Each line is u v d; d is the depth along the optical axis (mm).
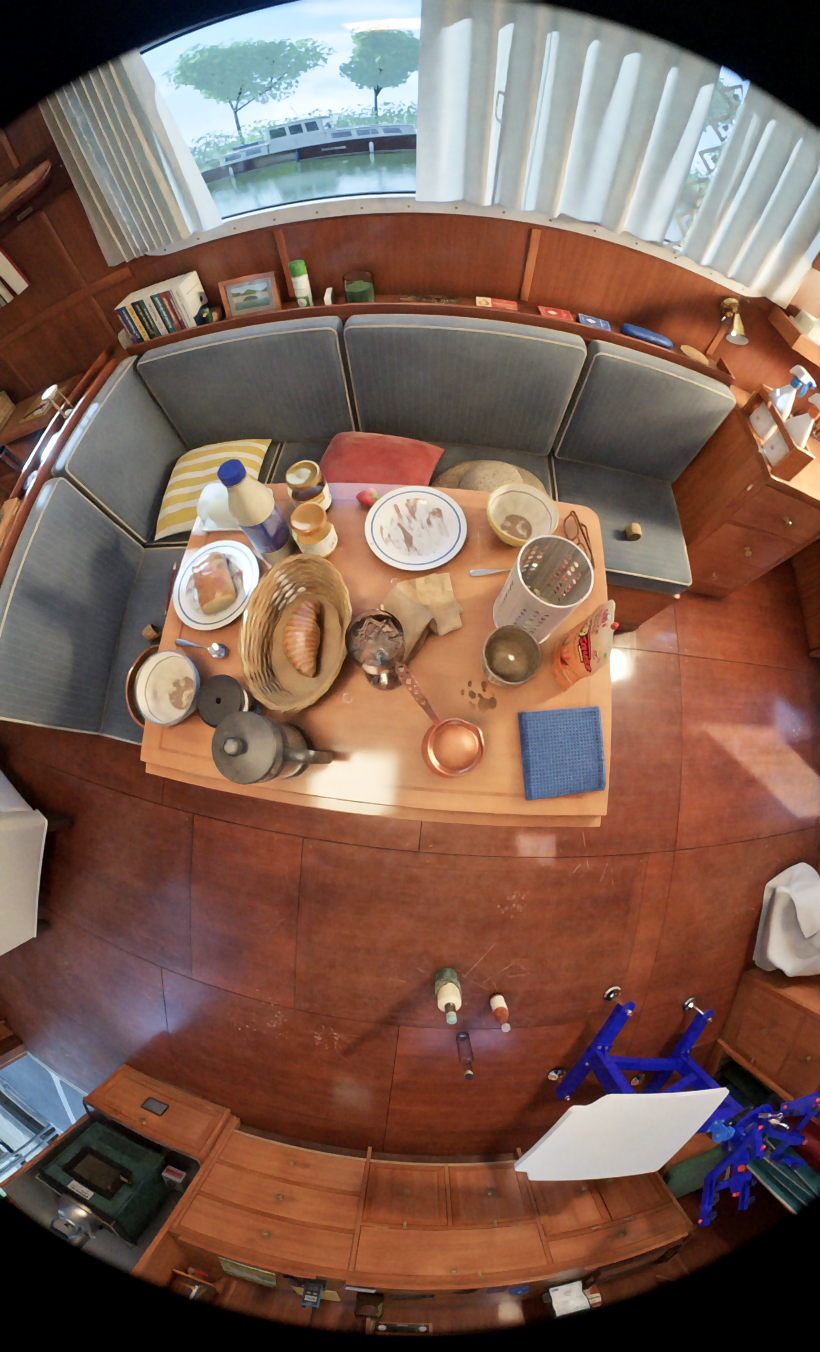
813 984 705
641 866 1215
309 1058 1041
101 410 723
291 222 546
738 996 985
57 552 704
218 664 687
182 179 334
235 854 1263
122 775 1332
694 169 220
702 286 532
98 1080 887
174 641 701
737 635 1420
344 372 881
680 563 1030
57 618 738
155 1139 570
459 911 1207
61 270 465
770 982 870
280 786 634
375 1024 1092
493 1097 971
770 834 1198
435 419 1023
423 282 740
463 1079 1007
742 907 1127
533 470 1110
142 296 618
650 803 1272
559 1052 1023
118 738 942
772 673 1373
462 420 1017
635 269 567
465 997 1118
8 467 1116
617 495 1086
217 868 1249
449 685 670
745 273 420
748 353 660
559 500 1086
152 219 412
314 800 649
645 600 1161
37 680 683
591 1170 393
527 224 527
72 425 699
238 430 1081
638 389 772
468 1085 997
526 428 1008
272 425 1069
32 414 851
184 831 1282
